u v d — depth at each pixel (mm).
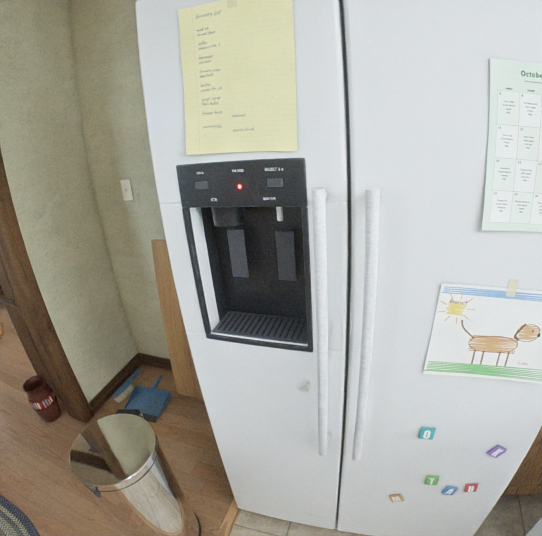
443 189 532
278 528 1184
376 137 531
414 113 498
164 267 1709
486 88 447
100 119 1584
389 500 908
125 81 1461
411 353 675
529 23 381
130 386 1987
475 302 590
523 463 967
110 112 1552
